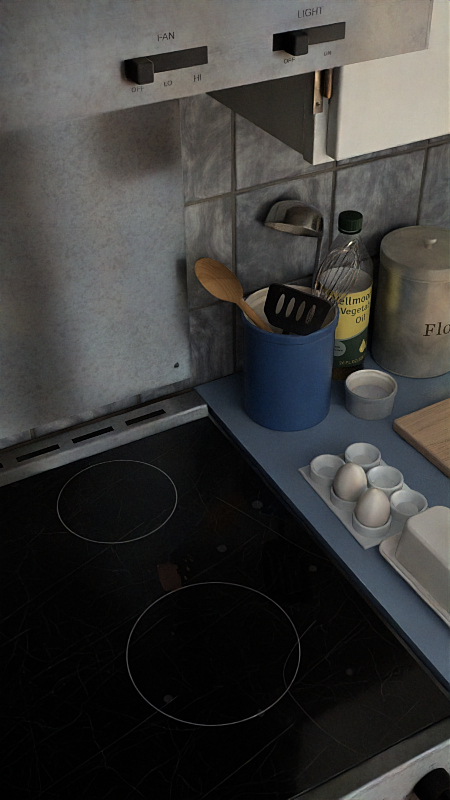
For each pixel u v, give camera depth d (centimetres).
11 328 117.2
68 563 110.6
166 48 59.3
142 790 87.3
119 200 114.8
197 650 100.1
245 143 119.7
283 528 114.7
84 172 110.5
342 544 112.3
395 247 133.5
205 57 60.8
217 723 92.9
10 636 102.0
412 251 132.5
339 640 100.8
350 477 113.9
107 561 110.7
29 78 56.1
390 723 92.5
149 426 129.2
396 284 131.9
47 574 109.2
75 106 58.4
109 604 105.4
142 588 107.3
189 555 111.3
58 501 119.3
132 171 113.5
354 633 101.6
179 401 133.0
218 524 115.4
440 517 106.6
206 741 91.3
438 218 144.2
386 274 133.0
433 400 135.1
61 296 118.2
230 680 96.9
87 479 122.6
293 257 134.2
